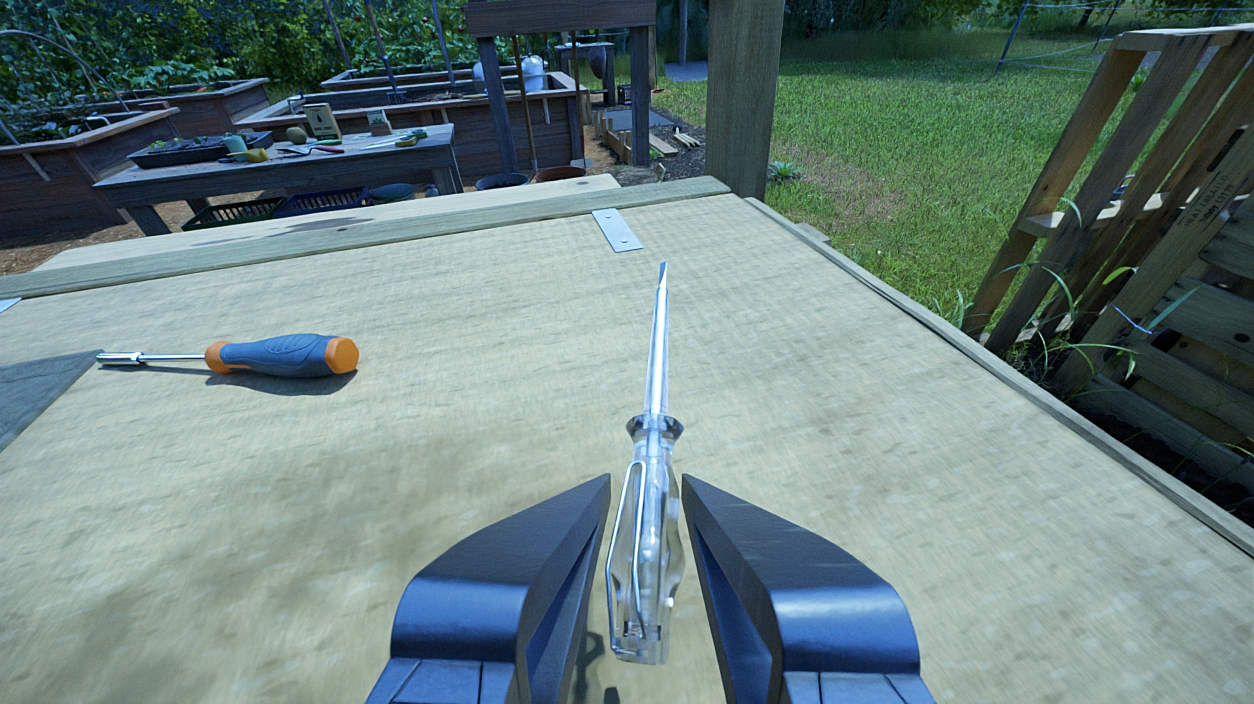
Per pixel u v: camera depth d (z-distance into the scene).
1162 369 1.175
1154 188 1.310
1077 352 1.423
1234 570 0.188
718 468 0.242
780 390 0.288
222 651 0.182
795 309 0.361
